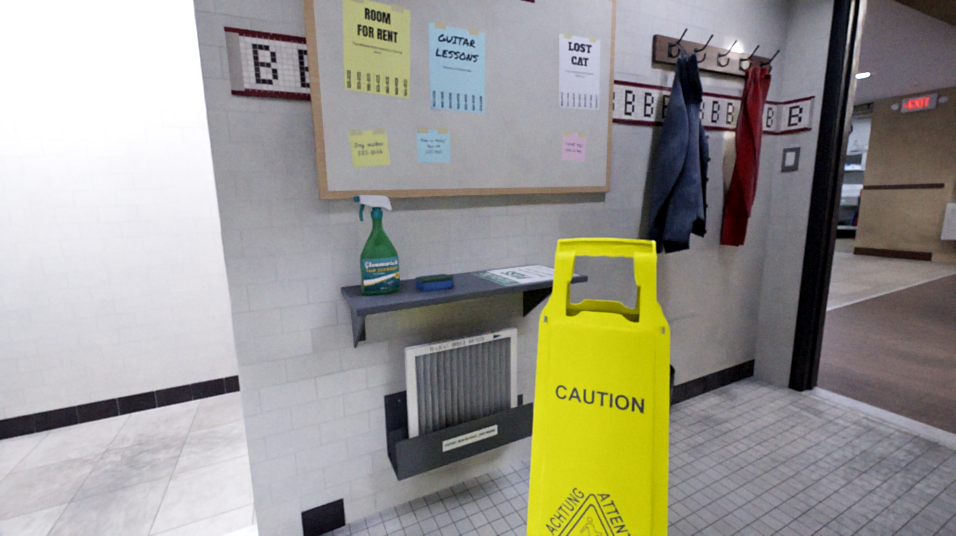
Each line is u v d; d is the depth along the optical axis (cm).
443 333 129.2
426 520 124.1
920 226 523.6
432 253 123.6
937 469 139.8
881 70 409.2
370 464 124.3
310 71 100.4
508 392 131.7
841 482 135.0
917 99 513.1
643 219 162.1
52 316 176.4
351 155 107.4
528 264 140.2
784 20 184.6
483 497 132.9
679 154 145.2
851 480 135.7
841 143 176.8
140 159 182.2
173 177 188.4
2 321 169.5
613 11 139.0
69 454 162.8
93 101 172.5
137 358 192.0
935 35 317.2
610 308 85.4
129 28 174.4
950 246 501.7
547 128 133.7
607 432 75.0
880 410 176.8
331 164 105.5
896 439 156.9
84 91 170.9
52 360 178.4
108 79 173.7
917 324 285.3
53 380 179.5
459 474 139.6
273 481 112.1
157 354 195.3
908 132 525.9
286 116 101.0
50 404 180.2
